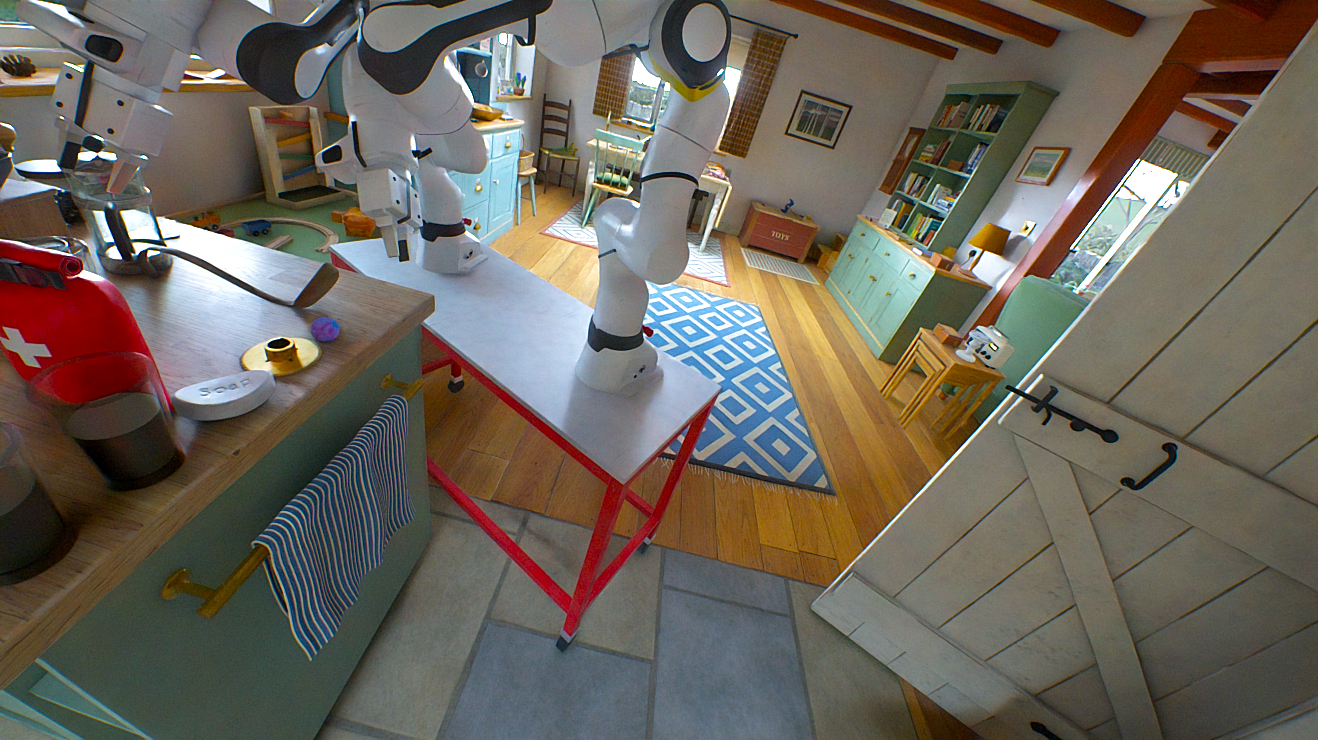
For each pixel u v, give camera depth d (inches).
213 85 55.98
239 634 20.64
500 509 56.81
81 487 14.18
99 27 15.06
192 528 16.63
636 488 65.63
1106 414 30.97
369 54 18.97
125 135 17.03
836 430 92.32
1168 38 81.43
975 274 120.99
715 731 41.68
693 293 136.73
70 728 21.50
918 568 44.61
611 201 32.51
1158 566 32.16
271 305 25.42
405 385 28.93
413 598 45.11
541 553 53.15
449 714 37.85
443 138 39.10
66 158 17.41
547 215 167.14
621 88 184.05
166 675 16.73
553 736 38.34
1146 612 33.49
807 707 45.57
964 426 108.21
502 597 47.60
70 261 13.80
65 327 14.06
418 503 40.52
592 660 44.52
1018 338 93.99
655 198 28.29
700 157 27.99
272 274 28.13
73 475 14.42
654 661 46.02
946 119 141.01
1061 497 34.37
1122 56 90.92
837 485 77.46
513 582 49.31
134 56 16.15
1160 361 28.82
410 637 42.03
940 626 45.20
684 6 21.77
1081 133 97.41
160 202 54.29
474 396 73.53
